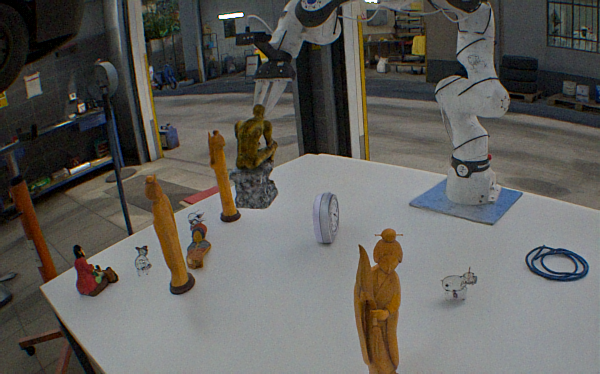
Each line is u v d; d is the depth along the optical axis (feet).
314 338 2.861
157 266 3.793
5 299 7.960
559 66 24.491
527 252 3.667
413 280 3.389
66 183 16.217
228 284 3.469
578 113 21.587
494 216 4.225
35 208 13.867
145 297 3.356
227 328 2.980
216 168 4.224
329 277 3.486
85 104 15.878
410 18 46.018
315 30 3.390
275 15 36.075
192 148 18.053
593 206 10.712
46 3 5.864
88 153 16.843
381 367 2.239
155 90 49.550
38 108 13.983
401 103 23.317
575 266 3.417
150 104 16.000
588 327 2.767
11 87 12.512
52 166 15.479
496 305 3.058
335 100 9.629
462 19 3.610
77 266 3.273
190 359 2.706
